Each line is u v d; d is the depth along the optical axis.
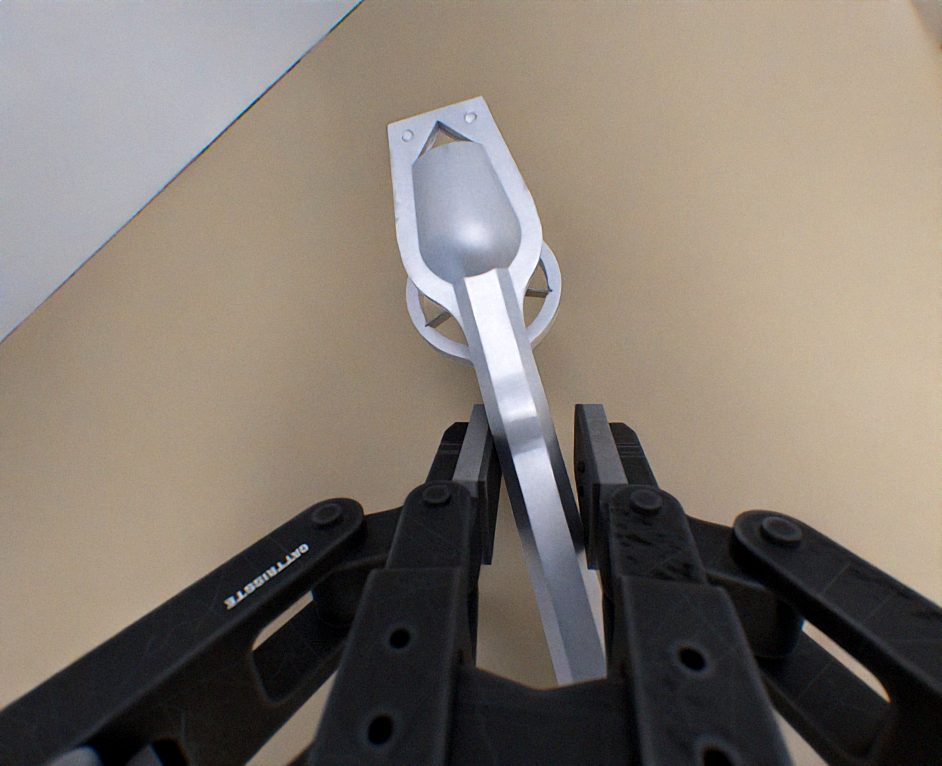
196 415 0.215
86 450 0.218
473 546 0.080
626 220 0.220
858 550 0.142
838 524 0.147
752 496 0.155
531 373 0.101
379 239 0.246
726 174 0.222
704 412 0.171
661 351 0.186
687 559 0.062
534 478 0.096
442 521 0.073
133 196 0.295
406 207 0.111
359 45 0.347
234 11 0.302
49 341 0.259
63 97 0.248
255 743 0.063
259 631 0.060
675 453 0.166
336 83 0.328
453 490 0.080
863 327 0.174
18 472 0.220
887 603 0.054
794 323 0.180
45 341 0.260
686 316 0.191
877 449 0.154
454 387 0.196
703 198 0.217
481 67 0.303
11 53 0.226
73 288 0.277
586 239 0.219
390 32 0.347
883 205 0.197
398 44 0.337
